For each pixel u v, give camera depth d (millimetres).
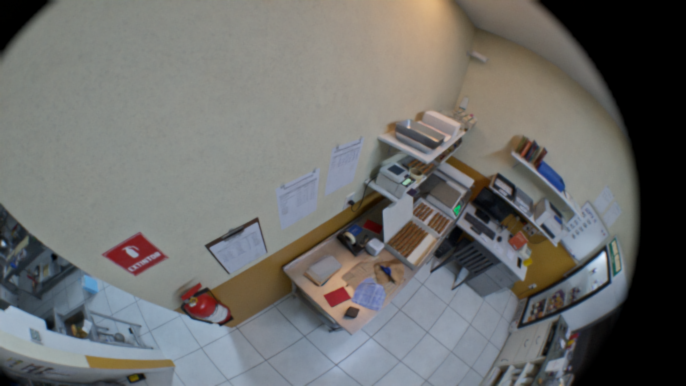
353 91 611
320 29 360
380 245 1316
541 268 1263
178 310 896
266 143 568
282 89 462
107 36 134
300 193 861
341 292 1198
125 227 440
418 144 830
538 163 922
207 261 779
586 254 600
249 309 1612
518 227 1478
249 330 1755
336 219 1343
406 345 1566
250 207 725
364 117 758
